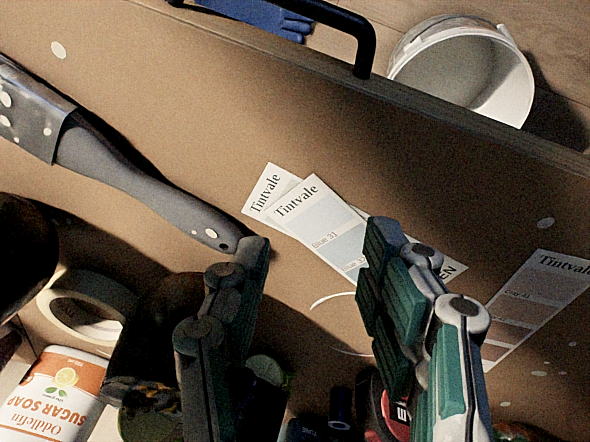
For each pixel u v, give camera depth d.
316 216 0.244
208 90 0.199
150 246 0.300
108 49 0.194
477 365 0.088
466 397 0.075
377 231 0.141
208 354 0.097
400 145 0.202
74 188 0.269
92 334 0.383
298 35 0.872
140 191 0.238
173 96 0.205
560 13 0.767
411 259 0.123
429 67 0.876
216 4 0.856
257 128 0.210
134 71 0.199
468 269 0.256
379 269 0.135
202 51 0.186
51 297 0.337
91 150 0.222
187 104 0.207
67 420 0.411
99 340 0.381
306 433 0.463
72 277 0.333
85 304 0.385
